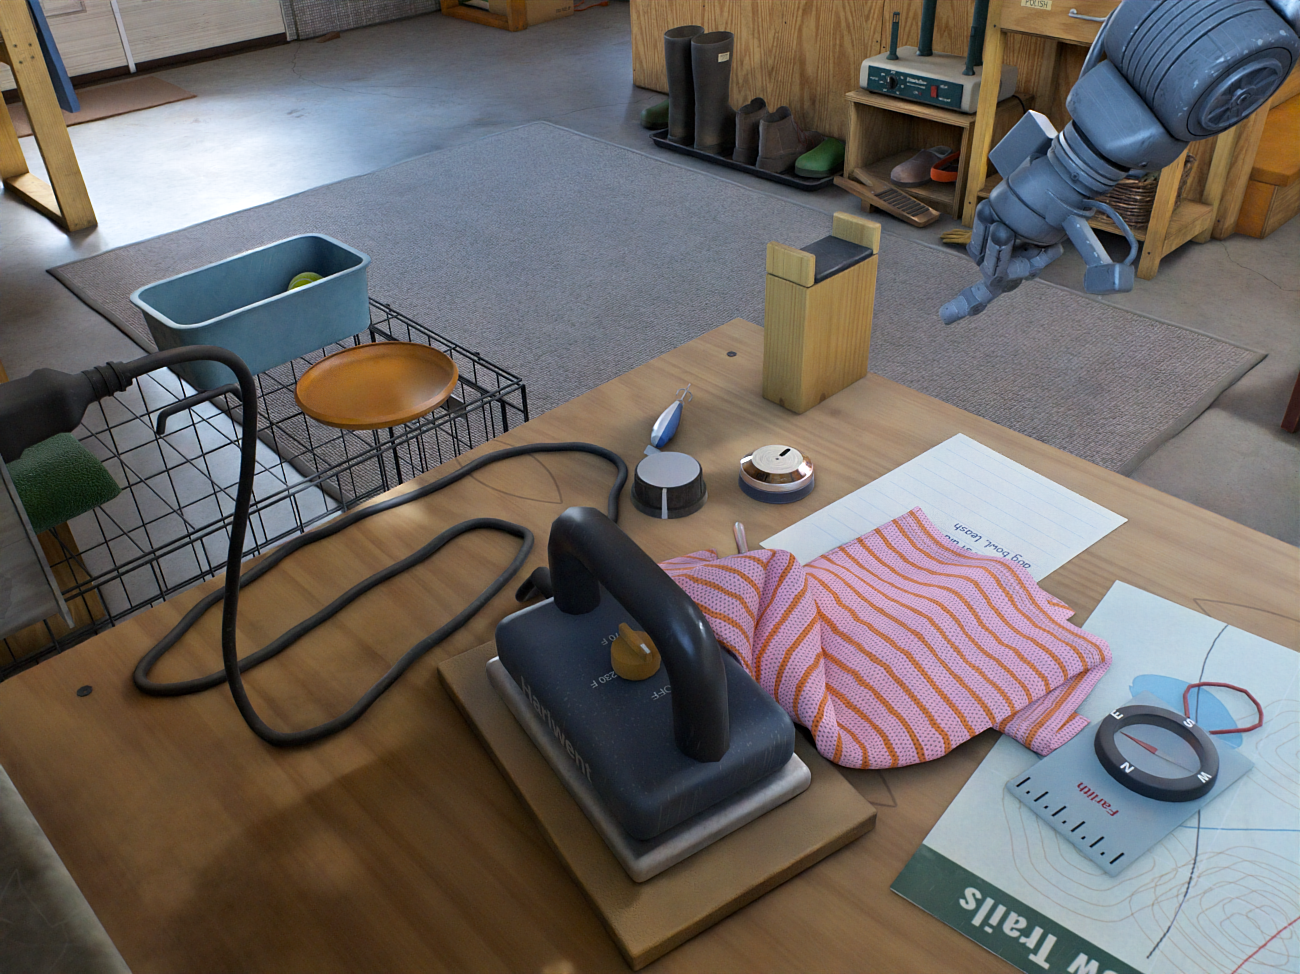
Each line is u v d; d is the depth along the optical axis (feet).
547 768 1.714
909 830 1.649
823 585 2.005
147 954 1.516
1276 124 11.200
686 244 10.661
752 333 2.967
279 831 1.678
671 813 1.517
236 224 11.407
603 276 10.111
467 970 1.484
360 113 14.565
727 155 12.744
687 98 12.750
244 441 1.634
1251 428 7.776
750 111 12.479
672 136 12.987
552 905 1.561
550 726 1.672
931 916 1.531
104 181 12.661
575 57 16.617
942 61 11.017
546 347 9.012
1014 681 1.819
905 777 1.730
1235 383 8.286
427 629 2.041
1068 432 7.760
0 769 0.562
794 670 1.754
